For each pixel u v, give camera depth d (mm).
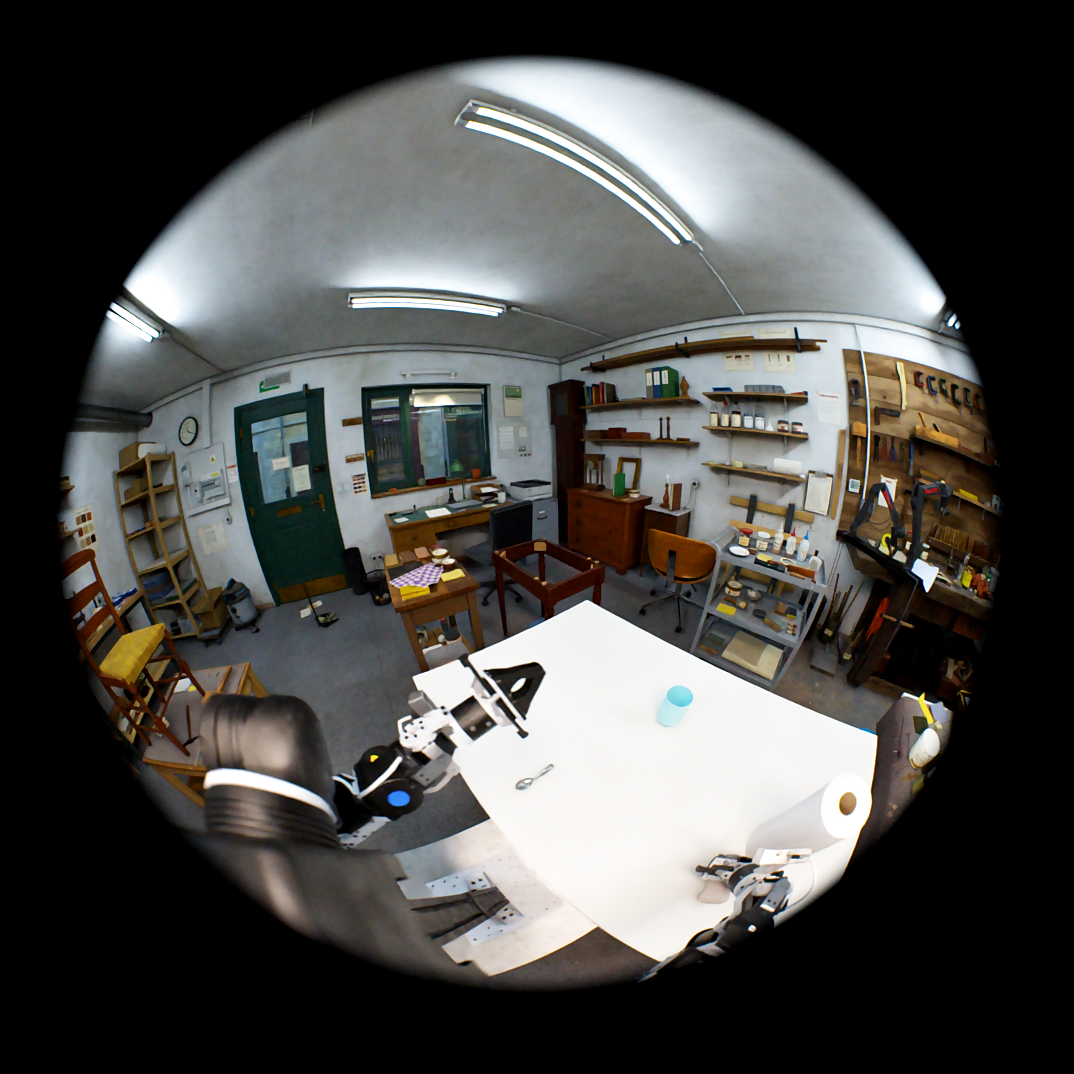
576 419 3129
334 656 1529
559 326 2208
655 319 1842
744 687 519
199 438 1167
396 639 1814
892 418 540
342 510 2344
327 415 2028
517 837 262
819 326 816
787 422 1305
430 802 688
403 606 971
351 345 1902
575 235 863
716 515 2131
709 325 1609
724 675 585
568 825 284
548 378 3343
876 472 777
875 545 745
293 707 114
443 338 2289
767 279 750
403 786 185
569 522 3239
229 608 1400
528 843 248
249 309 672
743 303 1150
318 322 1272
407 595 1013
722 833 172
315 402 1918
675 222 564
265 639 1503
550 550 1806
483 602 2273
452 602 1121
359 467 2356
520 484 2978
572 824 285
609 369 2746
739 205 308
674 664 680
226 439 1399
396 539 2203
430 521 2328
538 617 2113
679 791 307
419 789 194
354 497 2392
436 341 2338
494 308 1678
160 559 883
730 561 1143
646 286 1318
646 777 363
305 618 1915
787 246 386
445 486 2944
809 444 1260
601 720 537
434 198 505
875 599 777
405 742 236
